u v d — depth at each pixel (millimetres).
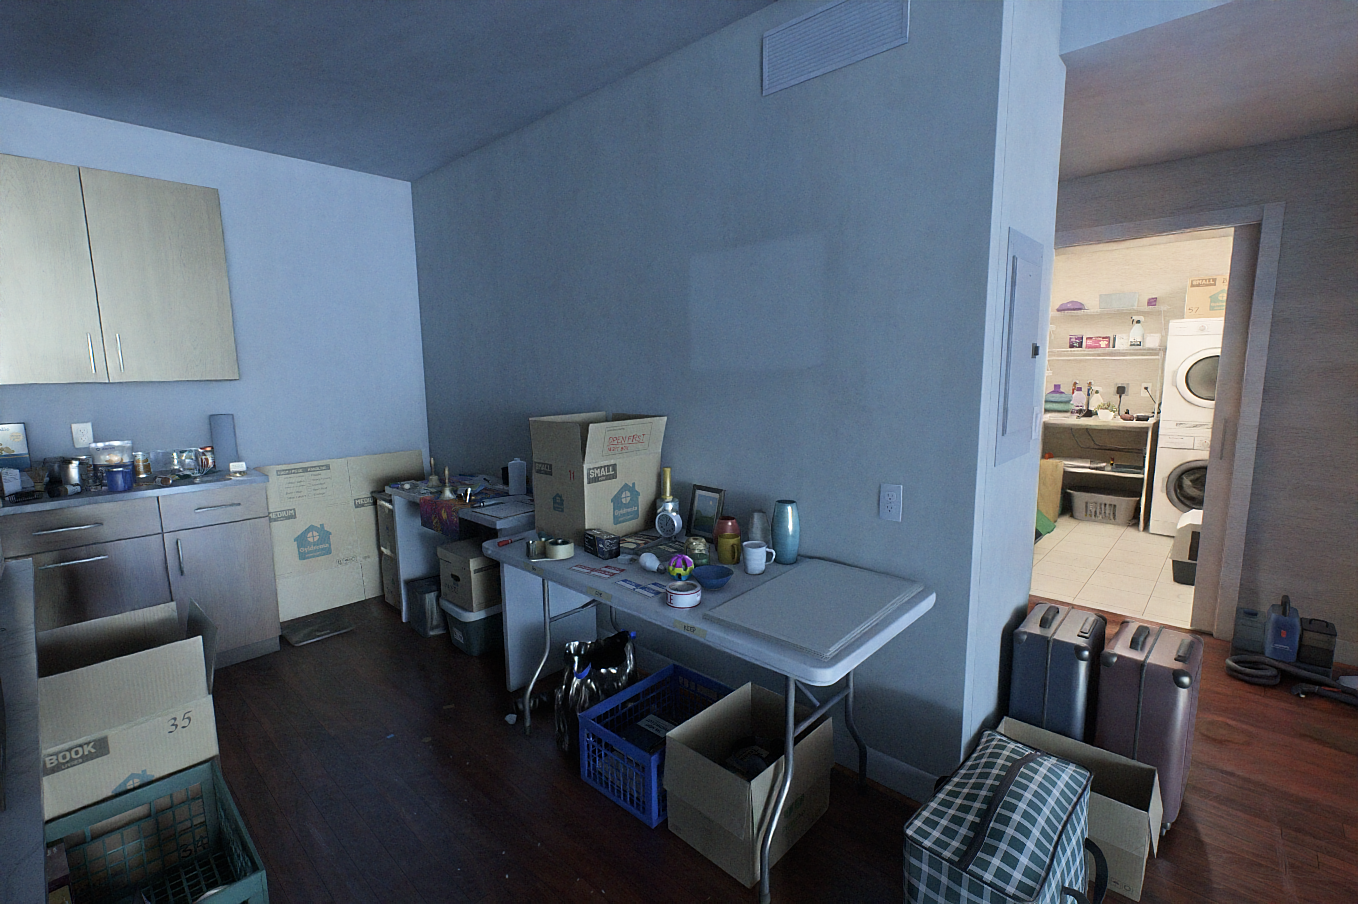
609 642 2464
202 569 2777
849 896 1628
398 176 3775
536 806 1975
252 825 1907
